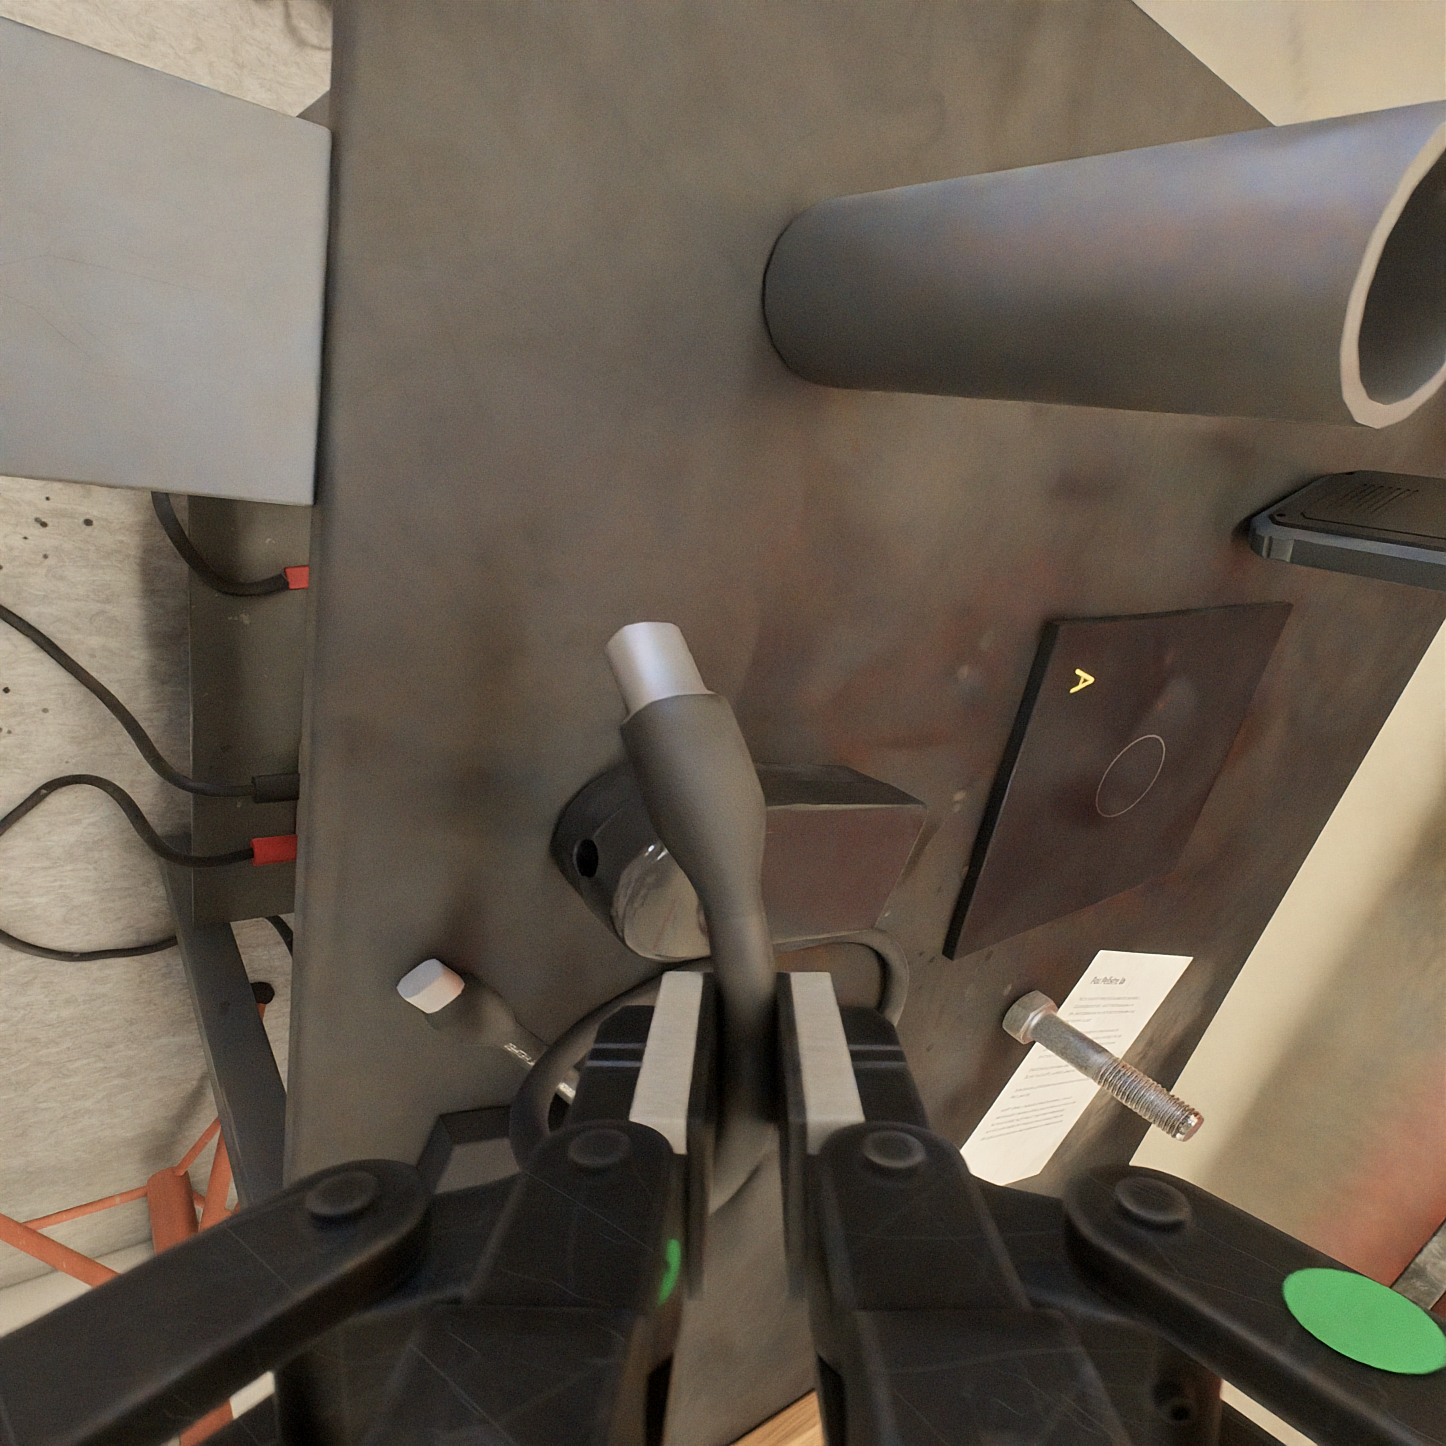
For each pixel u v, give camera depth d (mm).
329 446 133
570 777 187
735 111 143
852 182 161
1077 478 238
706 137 143
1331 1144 608
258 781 725
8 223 105
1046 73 174
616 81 132
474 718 168
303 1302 57
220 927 824
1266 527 290
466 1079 211
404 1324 62
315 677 148
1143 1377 61
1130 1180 67
